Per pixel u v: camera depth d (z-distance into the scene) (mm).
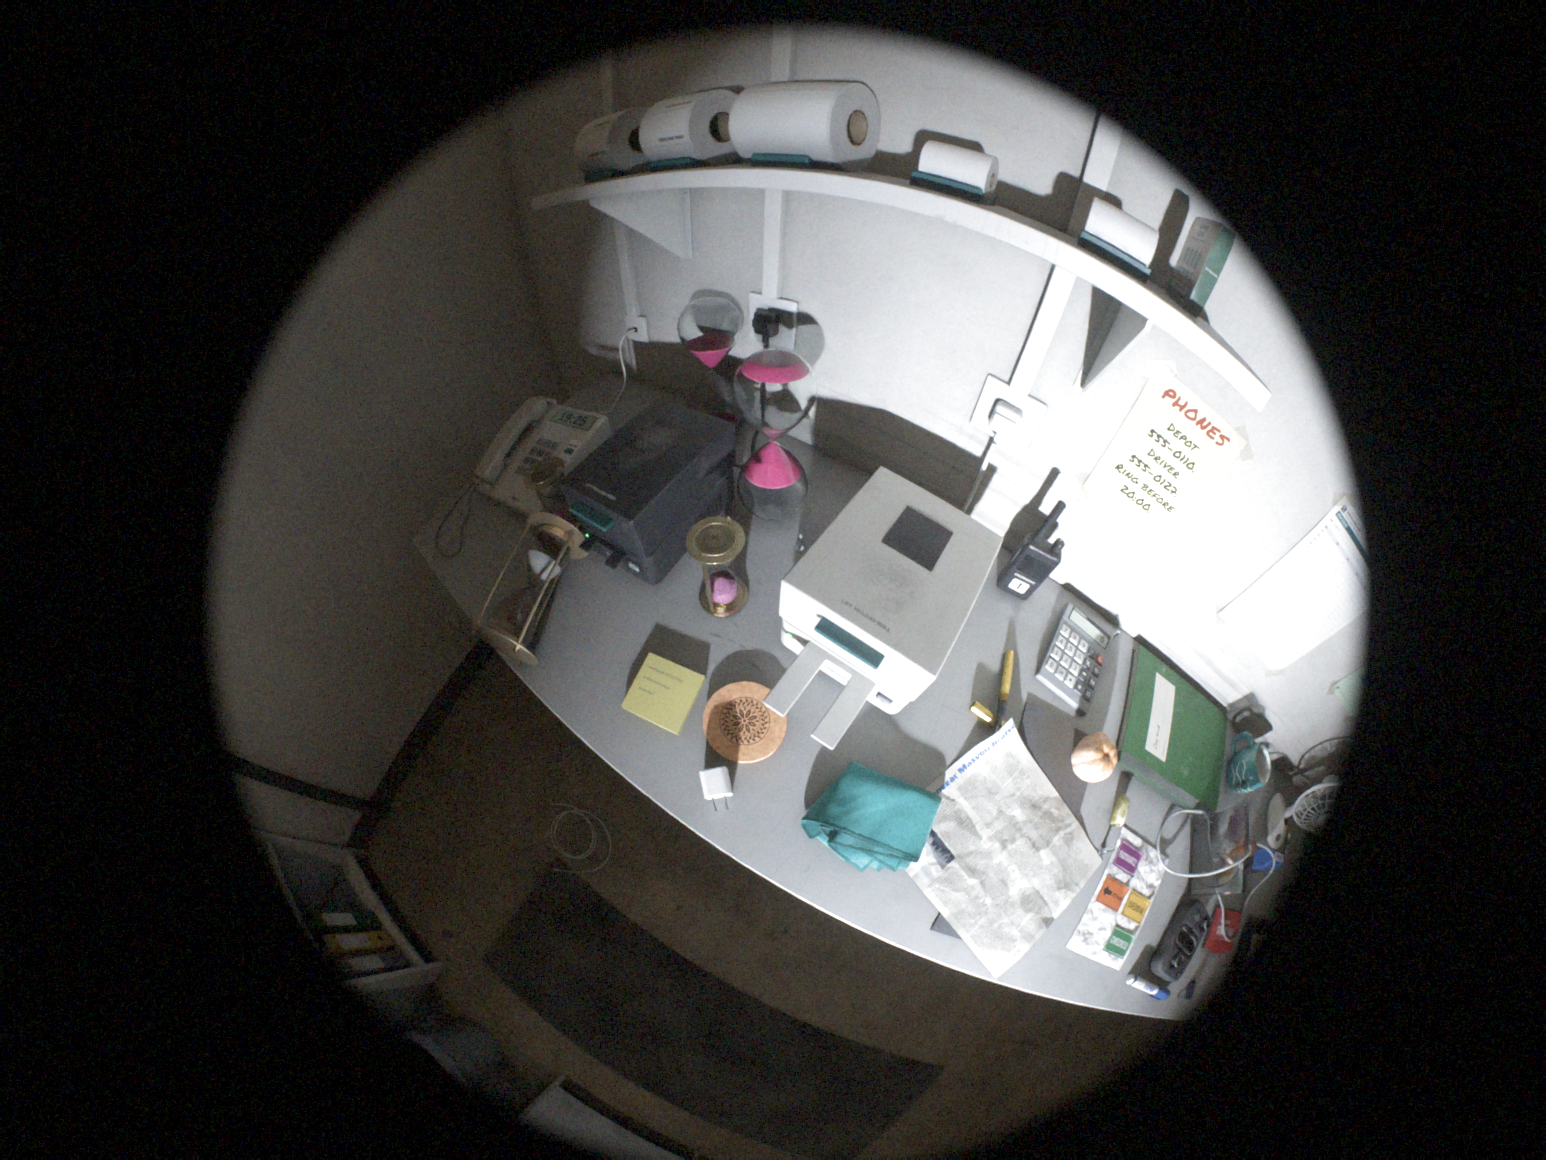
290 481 402
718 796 431
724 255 490
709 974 857
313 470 452
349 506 583
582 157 264
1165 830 404
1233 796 410
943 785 460
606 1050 666
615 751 465
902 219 335
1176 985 253
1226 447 275
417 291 464
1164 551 433
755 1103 605
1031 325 358
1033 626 570
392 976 462
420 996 582
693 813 437
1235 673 433
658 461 489
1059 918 363
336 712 690
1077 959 326
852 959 901
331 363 377
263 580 397
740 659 530
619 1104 546
